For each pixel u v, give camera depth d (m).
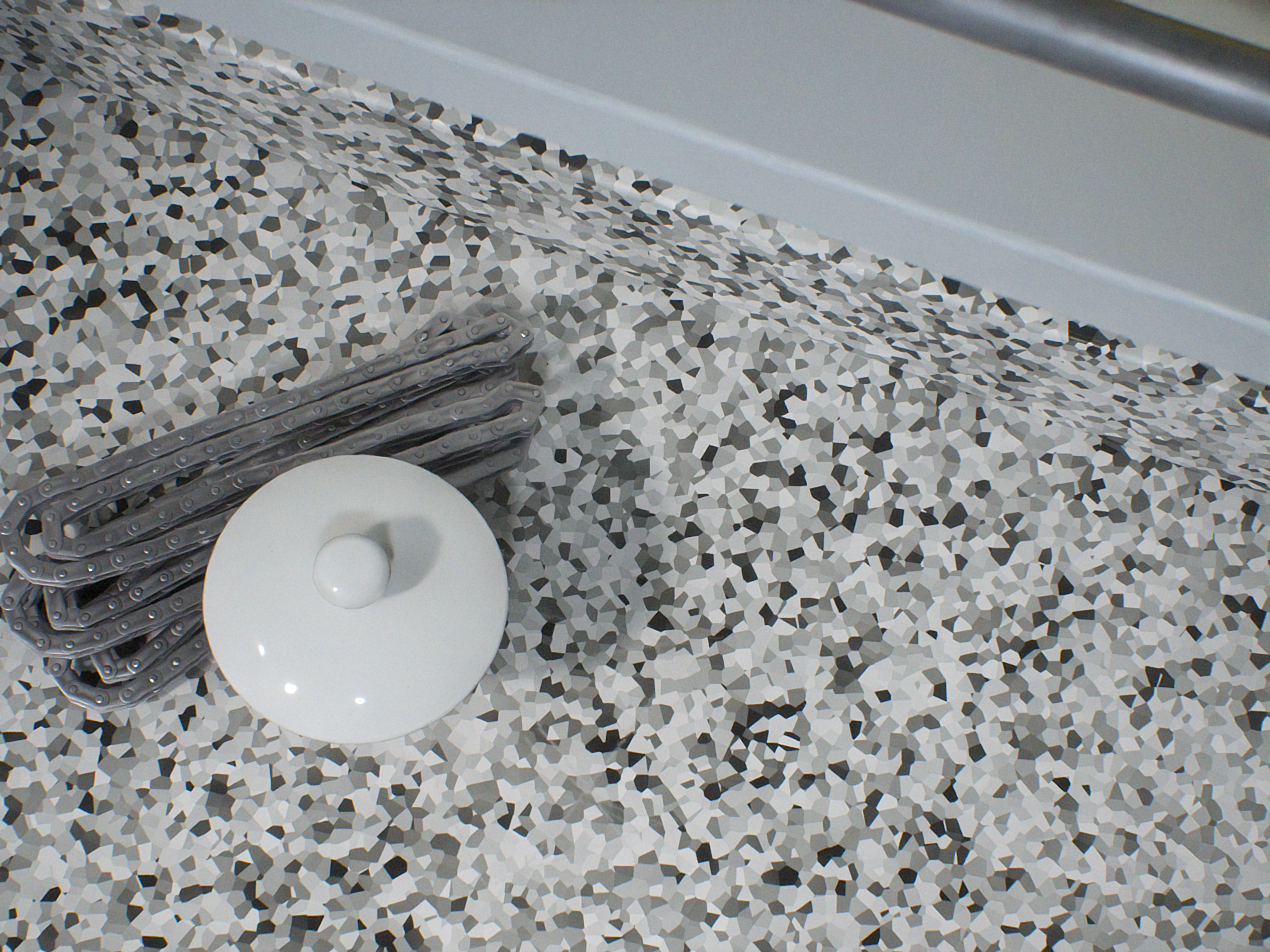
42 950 0.860
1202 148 0.429
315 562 0.801
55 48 0.924
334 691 0.810
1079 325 0.865
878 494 0.912
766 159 0.428
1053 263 0.425
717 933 0.868
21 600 0.875
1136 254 0.424
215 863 0.870
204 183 0.938
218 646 0.817
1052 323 0.865
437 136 0.885
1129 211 0.426
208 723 0.883
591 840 0.875
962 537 0.908
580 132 0.439
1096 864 0.878
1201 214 0.426
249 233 0.933
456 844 0.874
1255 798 0.885
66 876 0.867
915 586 0.903
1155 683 0.896
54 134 0.942
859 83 0.431
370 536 0.821
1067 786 0.885
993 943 0.869
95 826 0.872
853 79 0.431
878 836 0.878
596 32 0.432
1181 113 0.431
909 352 0.909
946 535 0.908
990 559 0.906
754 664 0.894
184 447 0.881
